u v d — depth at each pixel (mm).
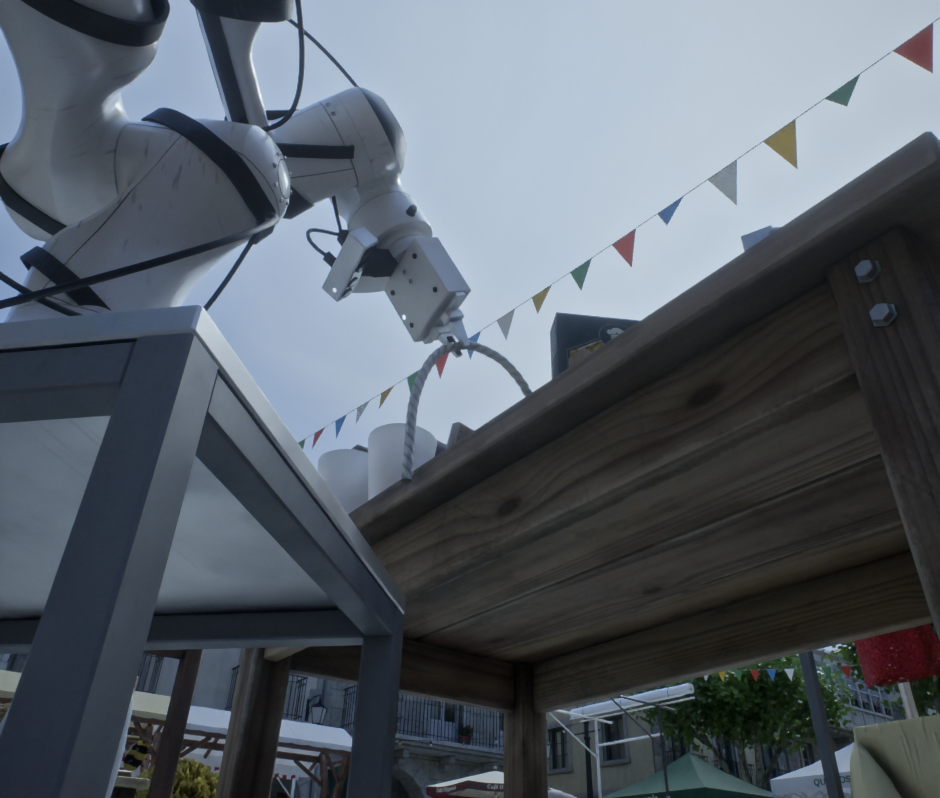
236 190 645
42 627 254
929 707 18040
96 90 590
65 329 332
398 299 888
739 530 788
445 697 1128
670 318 524
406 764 18786
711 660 967
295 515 418
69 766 229
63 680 242
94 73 577
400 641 609
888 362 408
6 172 654
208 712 10079
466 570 695
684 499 731
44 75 576
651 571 887
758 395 482
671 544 821
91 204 652
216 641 617
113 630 254
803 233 456
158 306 599
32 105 601
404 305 882
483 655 1198
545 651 1172
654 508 748
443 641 1139
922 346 396
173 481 297
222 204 643
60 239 583
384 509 767
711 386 517
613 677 1085
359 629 602
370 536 819
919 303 406
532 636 1109
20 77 594
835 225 440
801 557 844
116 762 2075
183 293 640
